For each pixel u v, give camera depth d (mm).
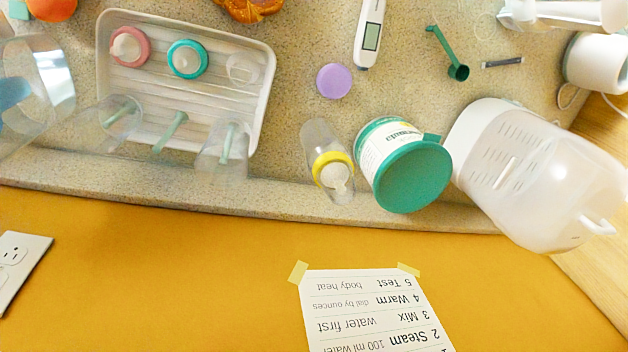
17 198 274
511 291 435
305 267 354
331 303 314
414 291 371
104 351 188
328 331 280
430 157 373
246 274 319
